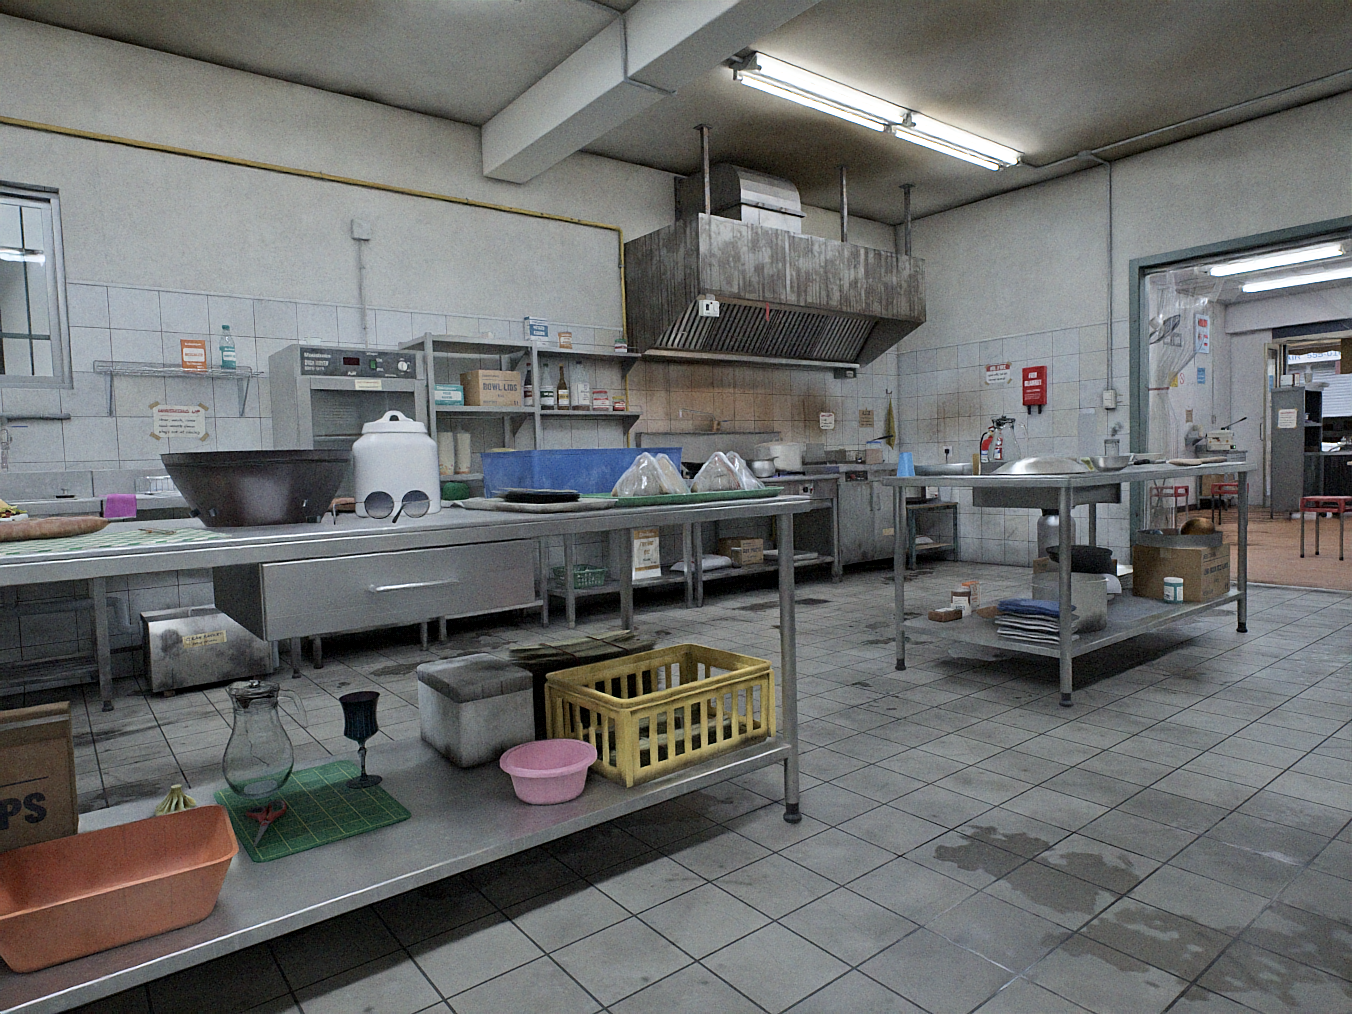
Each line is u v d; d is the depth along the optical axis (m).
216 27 3.640
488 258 4.854
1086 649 2.979
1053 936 1.543
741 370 6.109
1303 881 1.707
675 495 1.812
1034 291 6.223
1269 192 5.020
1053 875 1.764
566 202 5.167
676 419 5.744
